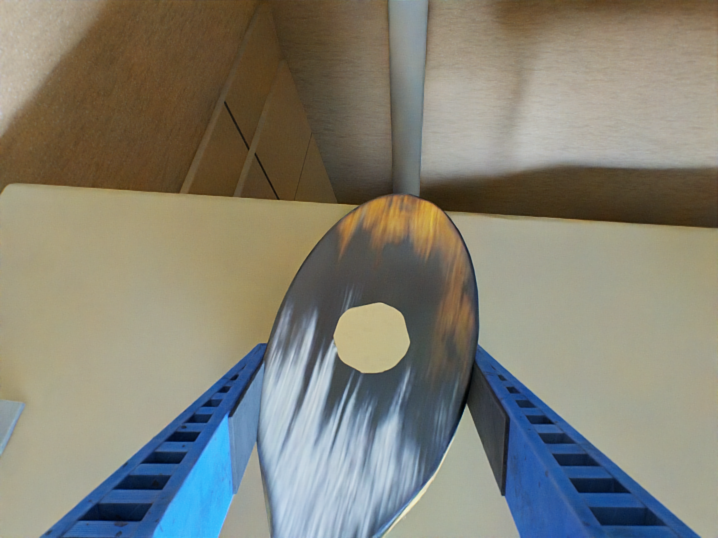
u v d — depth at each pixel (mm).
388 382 146
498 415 120
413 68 395
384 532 127
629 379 175
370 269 166
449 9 658
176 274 214
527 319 190
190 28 483
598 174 870
